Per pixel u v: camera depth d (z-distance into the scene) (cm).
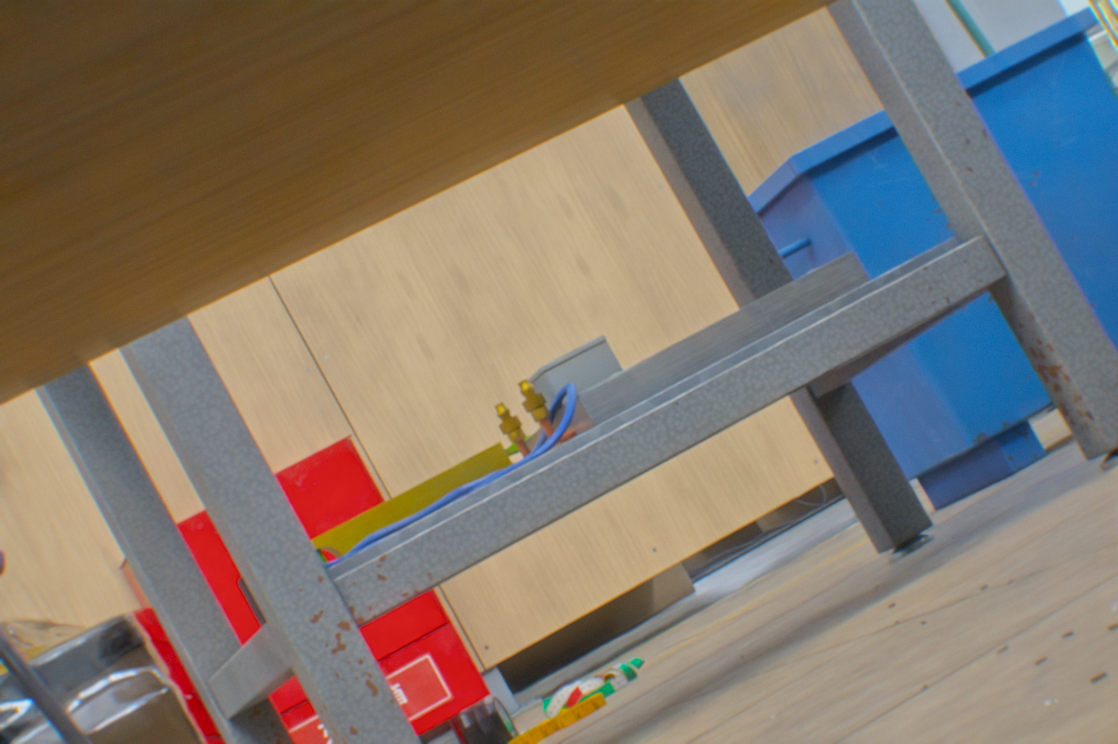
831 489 996.0
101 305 36.0
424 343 470.0
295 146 33.1
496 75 35.4
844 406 257.4
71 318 35.8
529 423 471.5
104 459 237.7
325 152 34.3
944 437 308.6
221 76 28.1
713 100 495.8
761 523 990.7
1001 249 210.8
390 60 31.4
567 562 467.3
